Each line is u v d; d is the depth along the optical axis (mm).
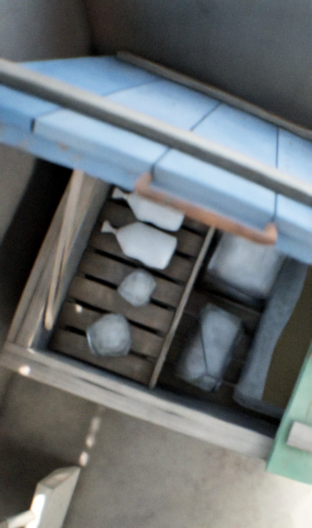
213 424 1252
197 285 1659
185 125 709
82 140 494
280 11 885
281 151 843
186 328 1661
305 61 1017
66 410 1853
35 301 1154
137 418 1905
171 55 1163
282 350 1538
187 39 1075
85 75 742
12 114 478
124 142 523
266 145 832
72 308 1342
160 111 724
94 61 880
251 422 1586
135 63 1015
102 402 1199
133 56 1012
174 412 1233
